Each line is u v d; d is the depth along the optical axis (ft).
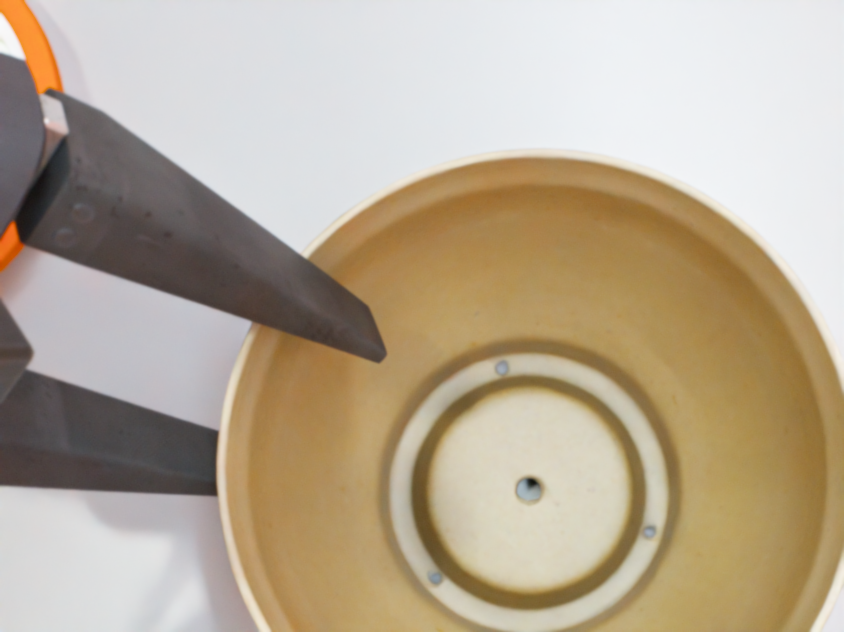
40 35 1.377
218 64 1.454
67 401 1.088
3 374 0.632
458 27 1.455
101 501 1.438
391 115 1.452
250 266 0.974
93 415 1.099
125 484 1.114
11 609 1.434
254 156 1.451
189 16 1.456
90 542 1.436
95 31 1.456
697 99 1.451
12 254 1.378
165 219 0.906
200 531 1.437
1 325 0.630
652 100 1.451
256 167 1.450
